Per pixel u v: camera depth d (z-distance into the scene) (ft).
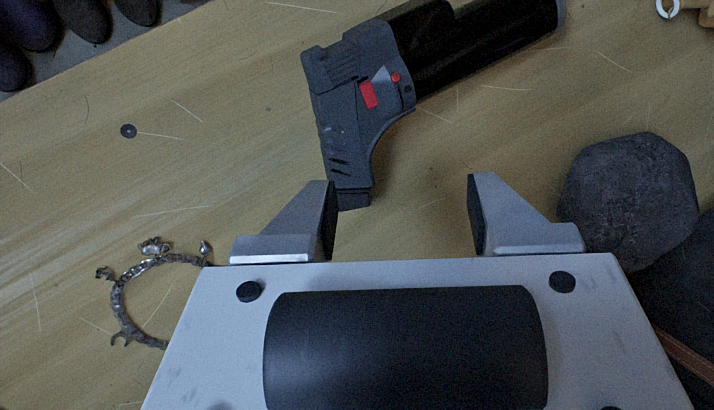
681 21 1.103
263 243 0.460
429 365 0.295
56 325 0.892
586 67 1.064
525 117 1.060
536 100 1.053
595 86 1.091
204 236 0.922
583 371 0.314
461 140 1.029
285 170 0.926
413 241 1.085
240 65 0.829
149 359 0.980
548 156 1.121
